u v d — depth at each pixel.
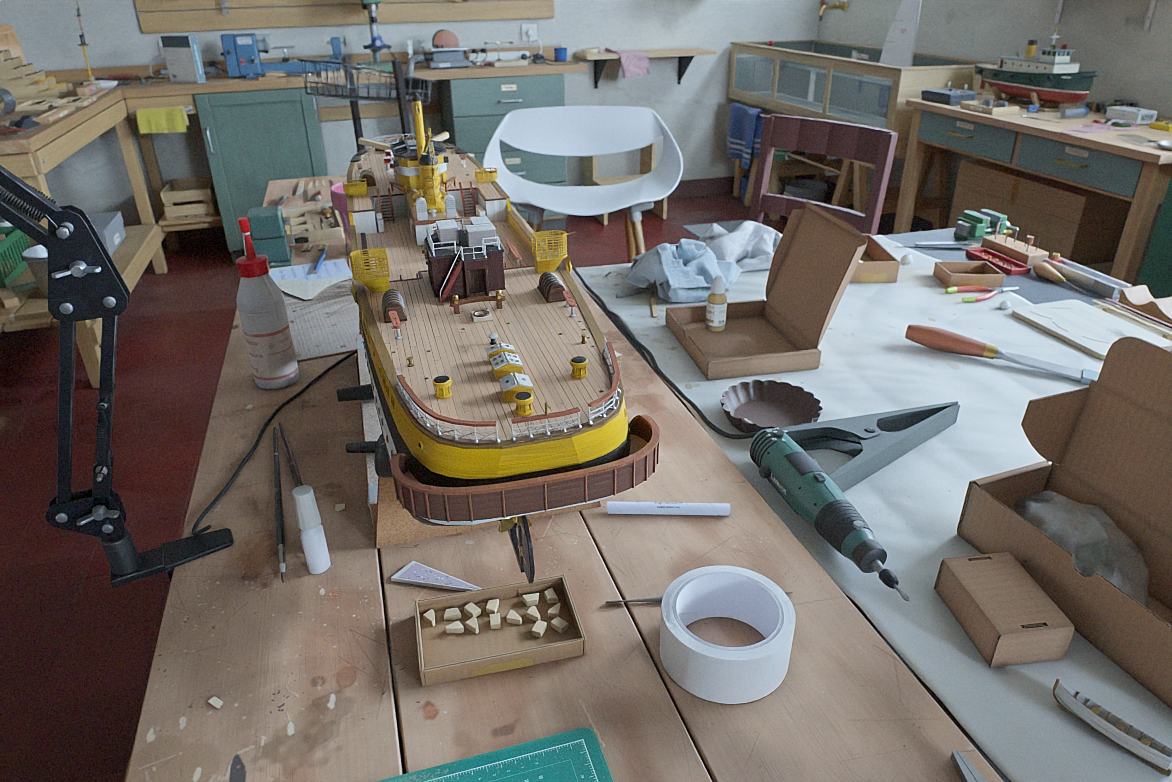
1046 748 0.546
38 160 2.340
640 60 4.214
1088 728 0.560
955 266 1.409
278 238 1.426
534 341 0.559
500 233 0.887
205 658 0.605
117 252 3.272
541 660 0.598
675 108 4.645
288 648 0.615
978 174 3.250
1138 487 0.677
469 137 3.887
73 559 1.893
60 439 0.622
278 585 0.679
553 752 0.527
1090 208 2.806
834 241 1.085
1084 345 1.122
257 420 0.935
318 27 3.899
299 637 0.625
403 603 0.659
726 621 0.637
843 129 2.024
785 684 0.579
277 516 0.756
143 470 2.241
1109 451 0.699
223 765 0.521
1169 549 0.655
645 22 4.366
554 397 0.485
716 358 1.110
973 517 0.734
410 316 0.603
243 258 0.946
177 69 3.499
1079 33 3.030
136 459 2.293
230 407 0.965
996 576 0.653
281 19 3.817
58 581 1.822
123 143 3.467
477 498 0.431
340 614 0.648
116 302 0.591
